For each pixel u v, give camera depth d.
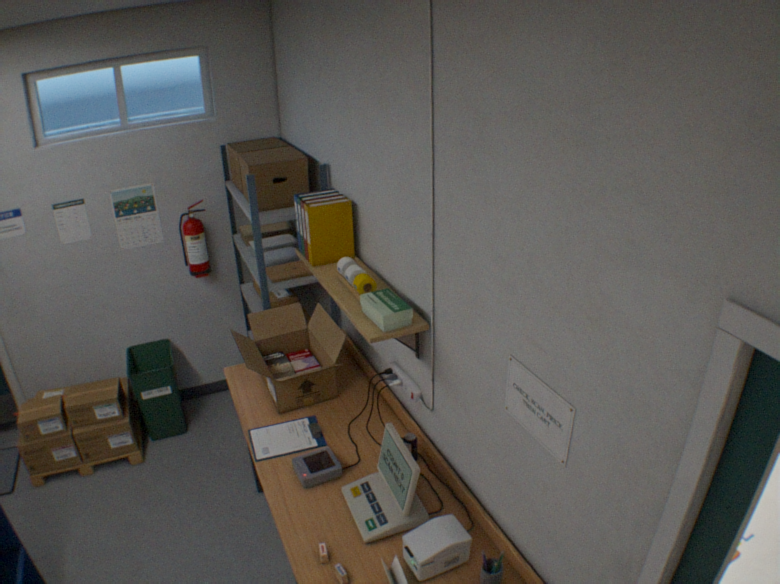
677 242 0.995
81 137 3.319
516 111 1.371
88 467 3.426
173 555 2.885
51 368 3.706
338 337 2.675
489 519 1.914
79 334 3.710
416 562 1.744
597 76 1.088
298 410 2.647
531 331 1.514
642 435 1.176
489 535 1.917
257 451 2.378
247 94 3.584
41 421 3.228
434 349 2.137
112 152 3.366
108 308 3.734
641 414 1.170
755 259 0.842
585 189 1.204
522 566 1.728
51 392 3.635
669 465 1.109
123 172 3.444
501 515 1.882
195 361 4.163
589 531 1.417
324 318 2.840
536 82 1.272
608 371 1.250
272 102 3.672
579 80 1.140
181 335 4.039
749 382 0.933
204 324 4.082
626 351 1.183
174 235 3.745
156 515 3.155
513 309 1.577
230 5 3.310
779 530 2.766
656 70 0.945
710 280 0.939
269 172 2.910
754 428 0.934
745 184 0.830
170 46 3.263
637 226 1.083
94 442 3.394
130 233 3.609
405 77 1.893
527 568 1.709
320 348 2.822
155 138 3.449
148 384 3.599
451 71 1.610
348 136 2.544
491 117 1.477
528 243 1.447
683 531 1.090
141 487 3.368
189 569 2.802
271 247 3.433
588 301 1.272
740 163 0.830
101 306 3.708
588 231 1.224
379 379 2.742
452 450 2.167
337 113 2.622
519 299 1.539
